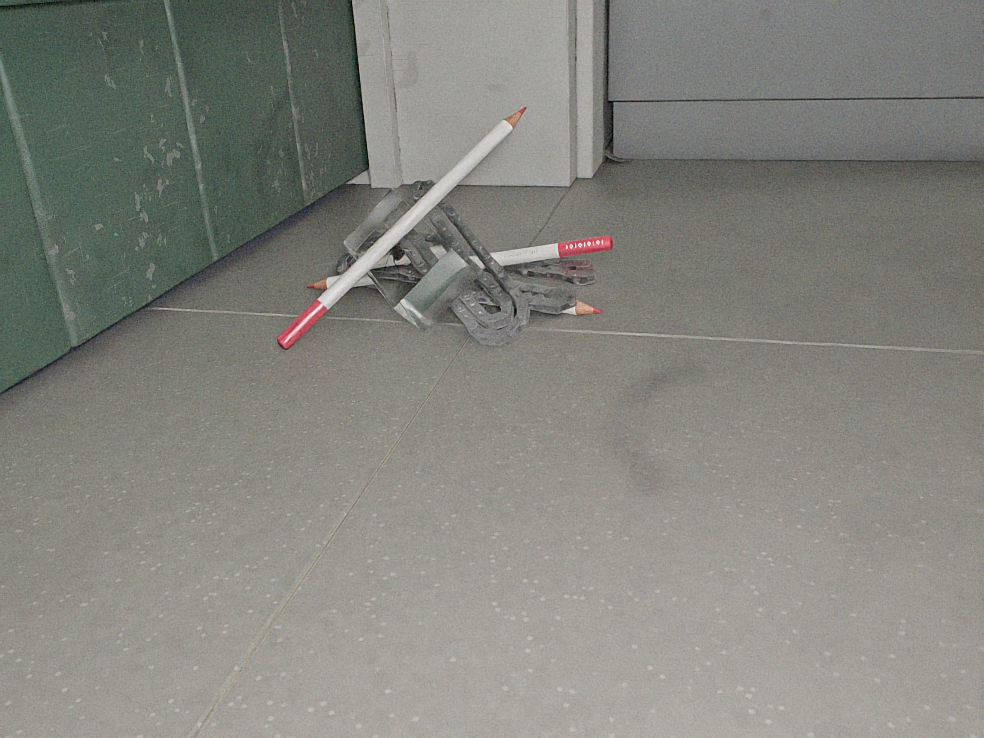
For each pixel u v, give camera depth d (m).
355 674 0.232
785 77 0.720
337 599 0.259
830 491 0.298
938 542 0.270
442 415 0.361
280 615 0.254
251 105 0.540
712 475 0.310
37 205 0.378
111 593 0.267
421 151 0.718
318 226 0.630
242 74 0.528
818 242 0.543
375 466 0.327
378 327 0.450
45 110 0.377
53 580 0.274
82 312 0.407
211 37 0.494
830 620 0.242
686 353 0.405
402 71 0.694
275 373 0.405
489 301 0.464
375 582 0.266
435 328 0.446
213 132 0.502
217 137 0.506
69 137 0.392
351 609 0.255
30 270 0.375
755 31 0.711
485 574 0.267
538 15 0.651
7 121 0.357
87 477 0.329
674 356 0.402
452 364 0.405
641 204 0.643
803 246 0.537
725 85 0.734
